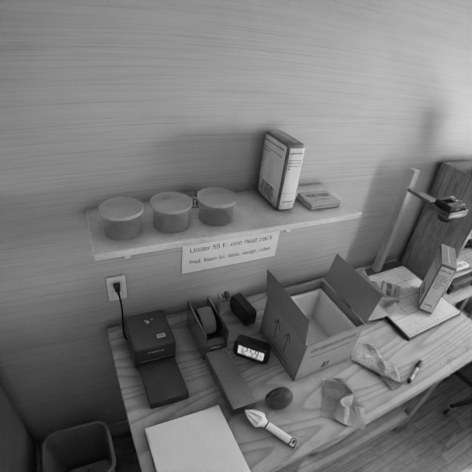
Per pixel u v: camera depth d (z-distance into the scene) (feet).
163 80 3.011
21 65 2.458
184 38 2.880
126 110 3.019
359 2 3.341
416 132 4.817
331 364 4.032
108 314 4.199
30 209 3.104
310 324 4.551
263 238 4.611
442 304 5.153
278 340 4.033
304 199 3.896
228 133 3.582
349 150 4.433
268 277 3.887
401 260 6.477
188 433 3.134
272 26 3.133
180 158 3.508
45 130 2.802
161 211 3.453
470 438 6.159
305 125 3.930
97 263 3.746
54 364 4.262
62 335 4.065
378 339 4.503
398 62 3.986
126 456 5.428
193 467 2.856
